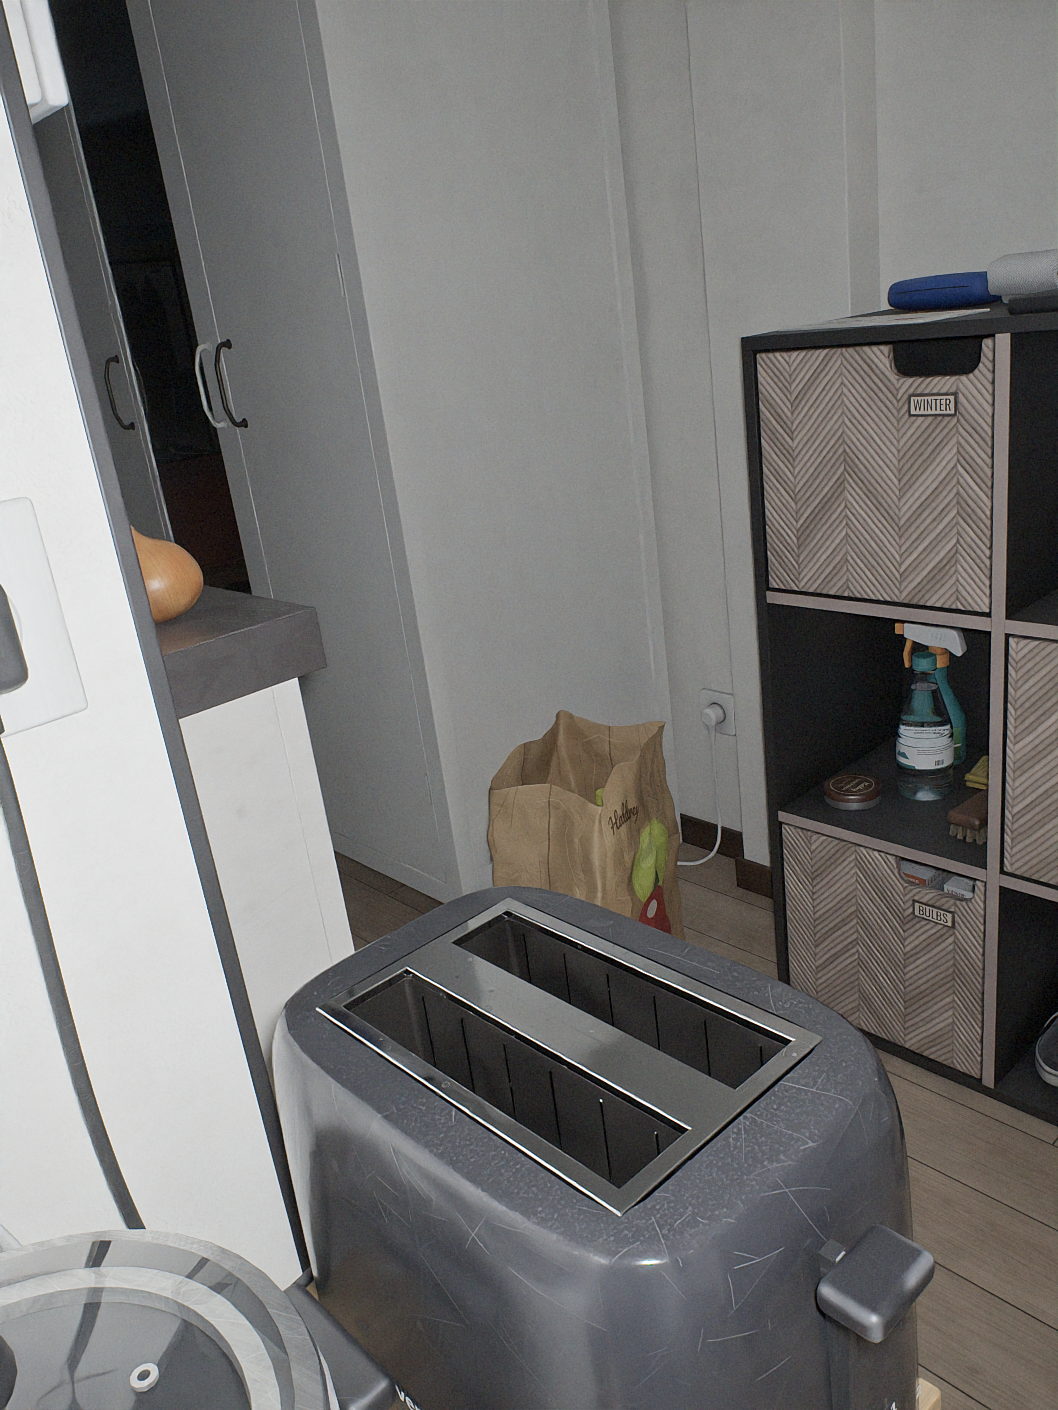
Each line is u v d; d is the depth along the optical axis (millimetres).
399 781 1883
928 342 1527
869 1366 370
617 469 1930
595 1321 312
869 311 1562
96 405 425
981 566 1222
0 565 401
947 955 1425
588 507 1898
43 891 442
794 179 1528
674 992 424
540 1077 407
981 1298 1185
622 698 2042
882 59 1466
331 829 2132
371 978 453
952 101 1419
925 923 1434
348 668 1887
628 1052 389
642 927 466
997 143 1396
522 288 1720
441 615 1724
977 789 1540
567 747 1885
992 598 1224
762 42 1497
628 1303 307
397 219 1549
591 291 1817
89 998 463
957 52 1396
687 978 426
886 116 1487
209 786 642
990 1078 1436
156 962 481
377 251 1528
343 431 1670
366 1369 372
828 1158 342
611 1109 379
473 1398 371
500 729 1850
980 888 1356
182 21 1634
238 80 1580
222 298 1801
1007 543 1193
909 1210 386
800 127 1497
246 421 1868
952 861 1372
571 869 1629
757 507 1415
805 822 1527
